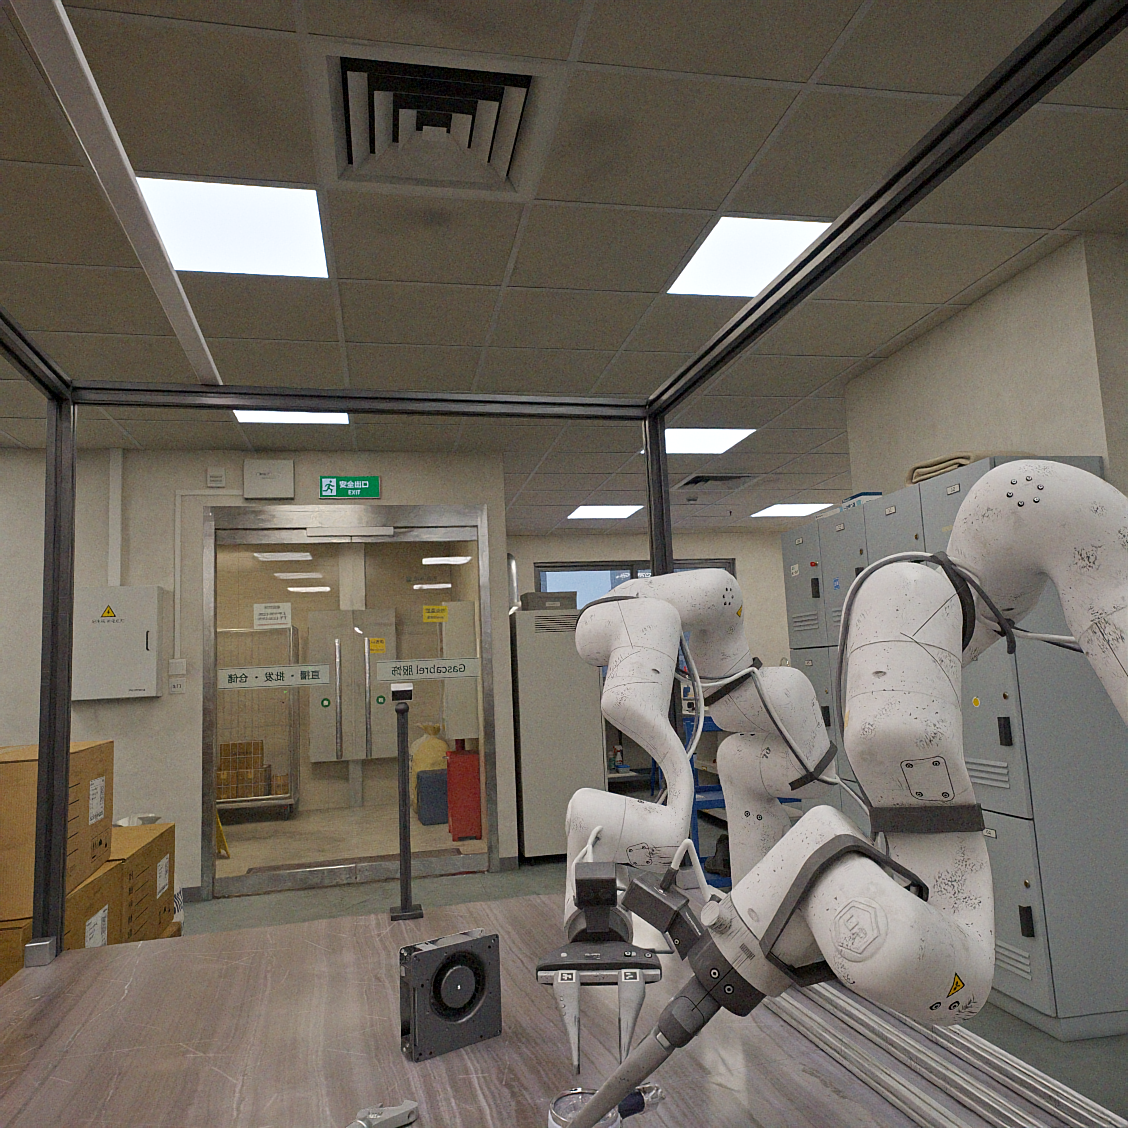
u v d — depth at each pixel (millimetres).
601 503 7541
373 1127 876
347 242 2879
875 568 738
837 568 3876
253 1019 1214
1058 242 3132
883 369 4259
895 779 675
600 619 1160
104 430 4817
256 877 5080
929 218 2909
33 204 2593
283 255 2940
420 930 1595
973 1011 618
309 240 2848
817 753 1261
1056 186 2757
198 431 4906
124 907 2291
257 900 4919
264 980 1371
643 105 2256
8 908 1725
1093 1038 2724
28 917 1732
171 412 4552
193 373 4007
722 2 1926
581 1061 1032
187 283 3124
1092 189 2788
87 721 4979
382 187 2561
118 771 4978
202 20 1913
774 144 2451
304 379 4144
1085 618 689
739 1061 1014
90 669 4901
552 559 9120
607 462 6066
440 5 1896
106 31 1937
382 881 5220
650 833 1002
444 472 5560
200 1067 1072
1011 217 2934
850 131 2411
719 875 4403
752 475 6681
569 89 2182
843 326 3802
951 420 3765
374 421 4861
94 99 900
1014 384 3395
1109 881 2797
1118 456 2981
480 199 2651
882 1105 904
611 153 2455
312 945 1539
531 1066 1025
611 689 1090
